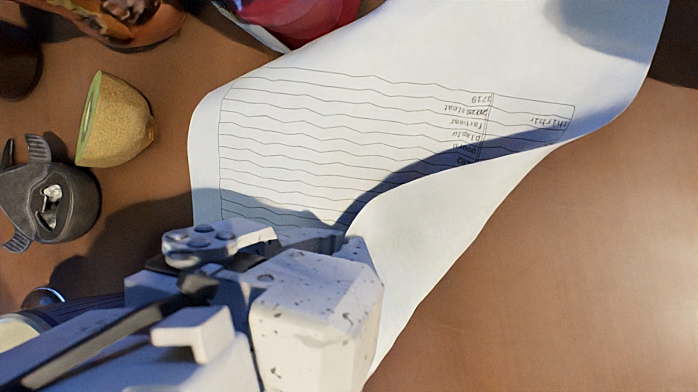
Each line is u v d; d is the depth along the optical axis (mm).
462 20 169
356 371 96
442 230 168
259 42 232
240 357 68
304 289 99
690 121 164
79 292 275
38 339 88
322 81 178
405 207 175
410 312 181
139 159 260
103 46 272
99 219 270
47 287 286
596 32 165
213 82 242
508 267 185
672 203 165
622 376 169
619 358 170
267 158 195
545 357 179
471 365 190
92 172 273
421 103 181
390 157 192
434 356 195
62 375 67
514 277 184
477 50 174
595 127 150
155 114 256
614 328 171
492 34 171
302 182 197
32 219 249
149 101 258
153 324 91
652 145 168
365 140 187
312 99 180
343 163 192
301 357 87
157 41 243
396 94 179
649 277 167
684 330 163
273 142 191
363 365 105
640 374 167
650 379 166
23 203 252
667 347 164
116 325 69
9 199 256
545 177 181
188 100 248
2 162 297
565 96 172
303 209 201
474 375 189
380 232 187
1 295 302
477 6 168
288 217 204
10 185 256
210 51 243
